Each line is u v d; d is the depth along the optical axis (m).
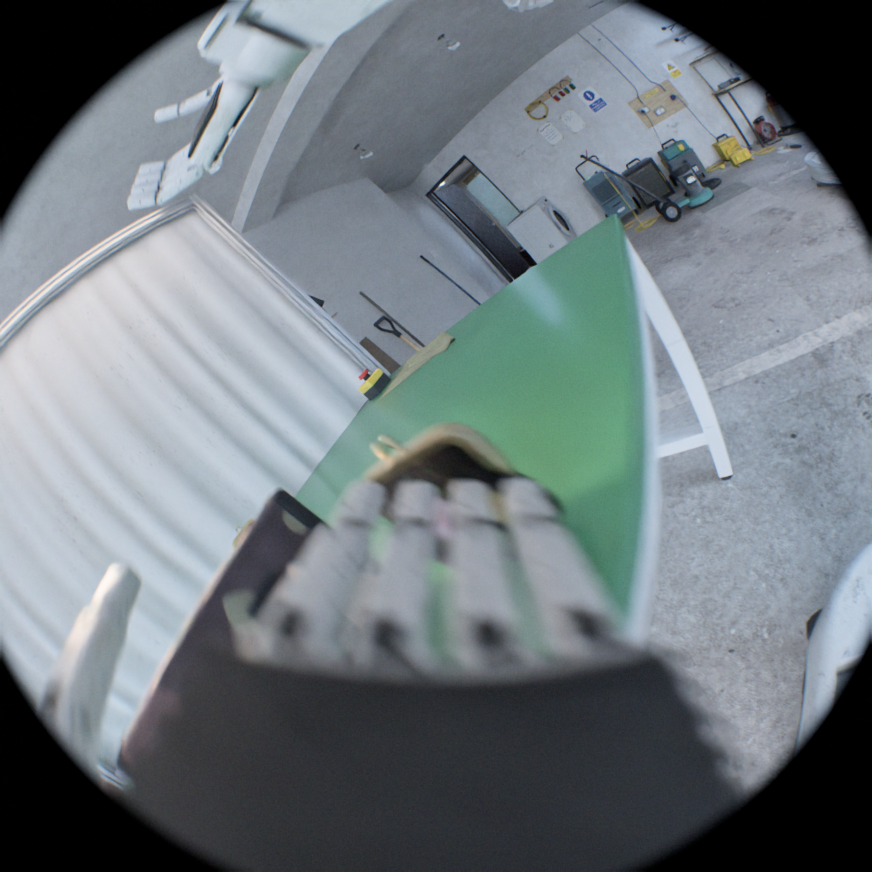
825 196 0.698
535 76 2.504
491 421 0.305
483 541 0.090
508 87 2.749
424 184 4.269
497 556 0.083
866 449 0.379
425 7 0.874
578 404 0.219
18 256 0.485
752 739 0.280
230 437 0.829
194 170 0.191
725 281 1.248
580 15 1.374
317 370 1.050
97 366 0.620
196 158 0.179
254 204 1.734
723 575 0.612
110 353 0.650
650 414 0.227
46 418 0.500
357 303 2.404
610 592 0.113
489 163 3.704
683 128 2.197
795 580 0.433
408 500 0.117
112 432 0.623
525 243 3.885
